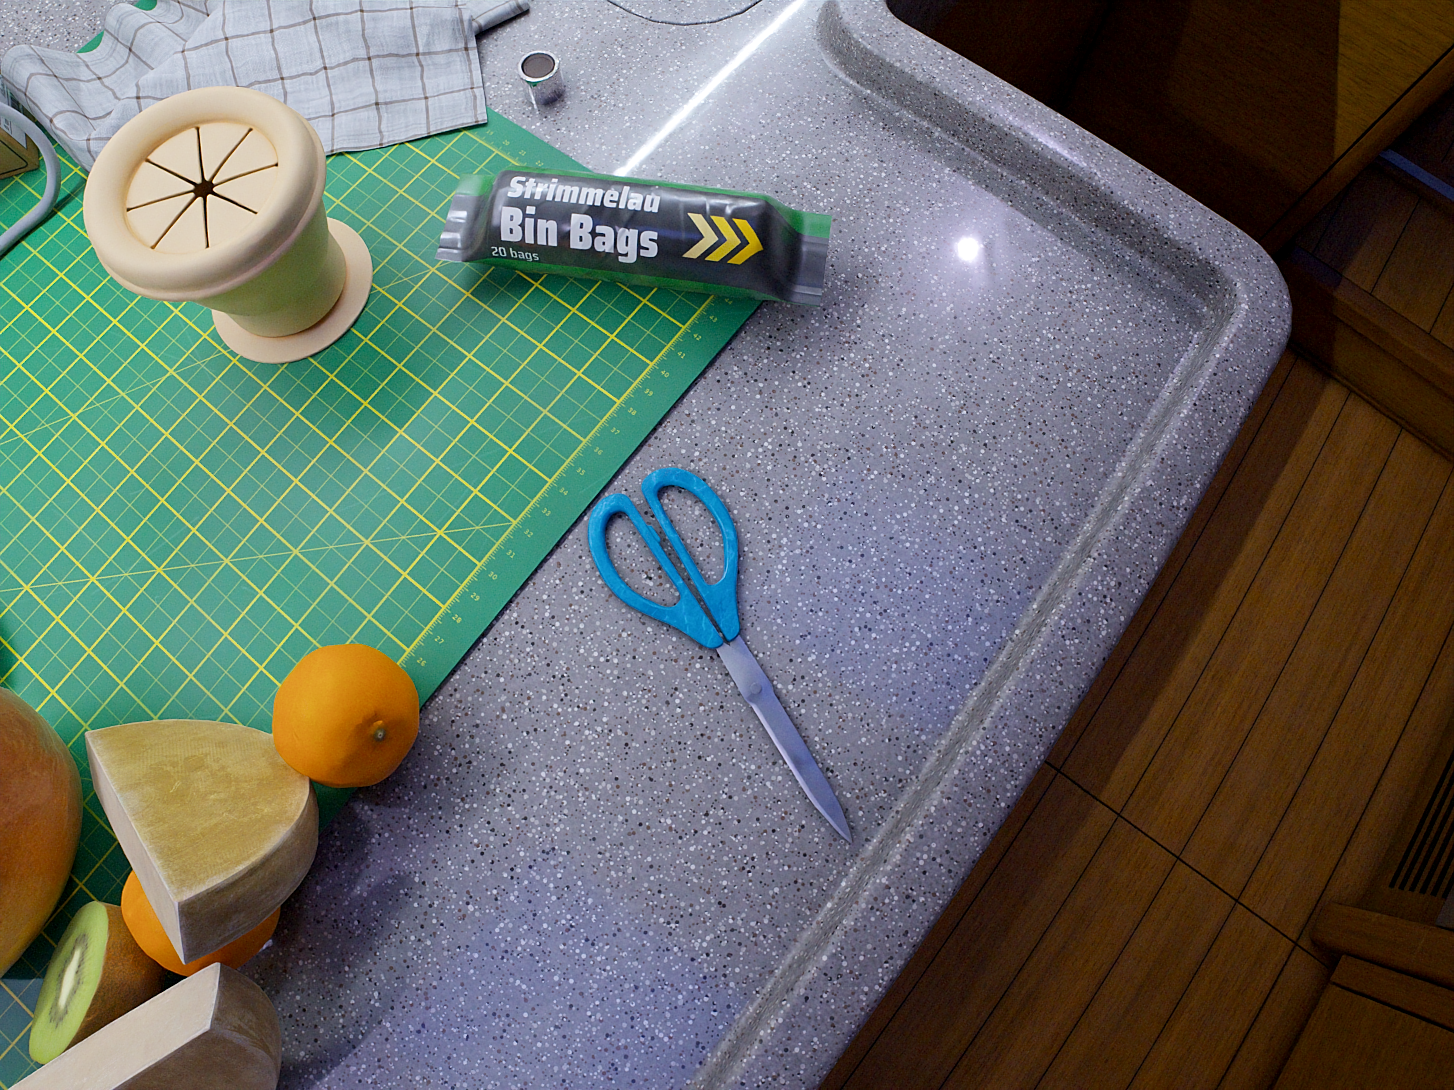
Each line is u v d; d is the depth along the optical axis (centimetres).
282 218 33.2
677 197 38.3
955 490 40.5
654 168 45.2
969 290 43.5
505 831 36.0
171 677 37.2
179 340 41.9
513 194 38.3
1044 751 34.5
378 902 35.1
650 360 41.8
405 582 38.7
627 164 45.3
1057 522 40.2
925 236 44.3
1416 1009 95.6
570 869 35.7
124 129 34.1
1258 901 120.4
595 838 36.0
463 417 40.9
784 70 47.2
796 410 41.5
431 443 40.5
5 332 41.9
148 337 41.9
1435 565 135.2
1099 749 126.6
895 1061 114.2
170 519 39.3
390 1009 33.9
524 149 45.2
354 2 44.6
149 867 26.7
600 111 46.2
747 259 38.4
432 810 36.2
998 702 35.0
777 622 38.7
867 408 41.6
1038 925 119.5
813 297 40.3
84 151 42.6
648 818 36.3
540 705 37.5
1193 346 42.8
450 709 37.4
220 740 33.9
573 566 39.2
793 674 38.1
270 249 33.5
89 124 44.2
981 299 43.3
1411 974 99.5
